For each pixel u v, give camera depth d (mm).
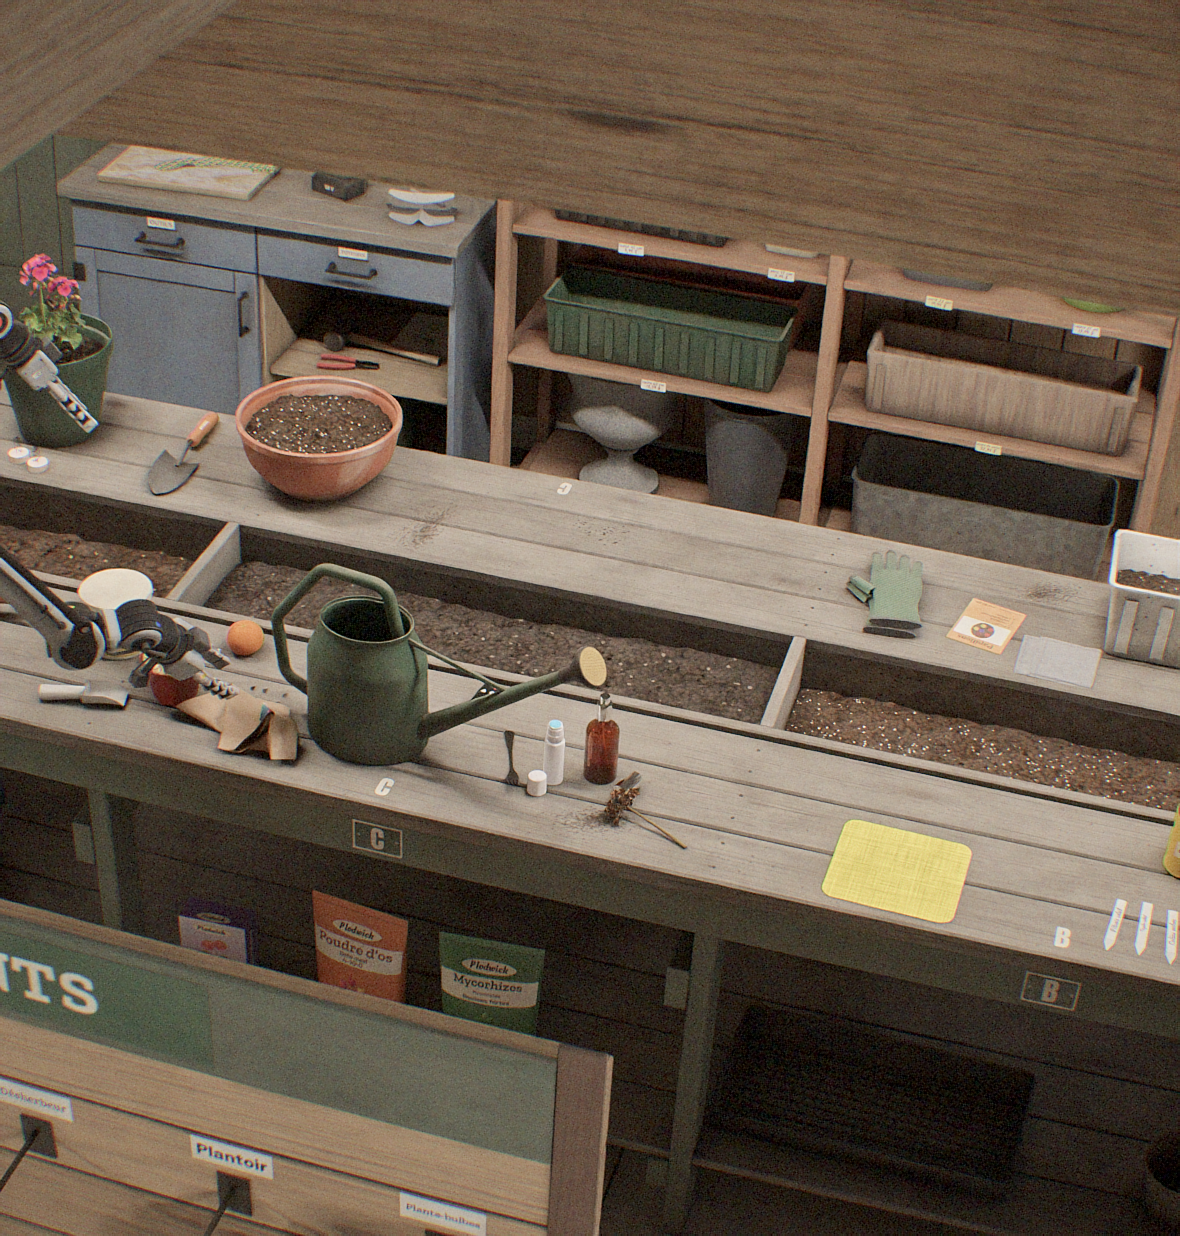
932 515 5412
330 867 4289
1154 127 1006
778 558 4051
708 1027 3537
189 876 4242
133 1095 1658
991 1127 3792
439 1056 1516
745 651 3873
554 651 3887
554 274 5703
